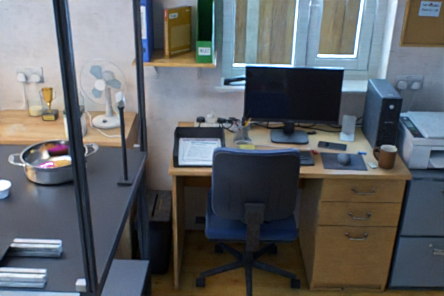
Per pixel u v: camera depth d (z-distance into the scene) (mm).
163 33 2861
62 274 1707
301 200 3265
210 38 2855
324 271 2837
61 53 1307
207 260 3136
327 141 2878
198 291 2895
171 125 3095
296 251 3232
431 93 3009
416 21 2822
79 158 1432
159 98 3023
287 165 2413
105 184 2223
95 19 2828
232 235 2650
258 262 2942
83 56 2916
